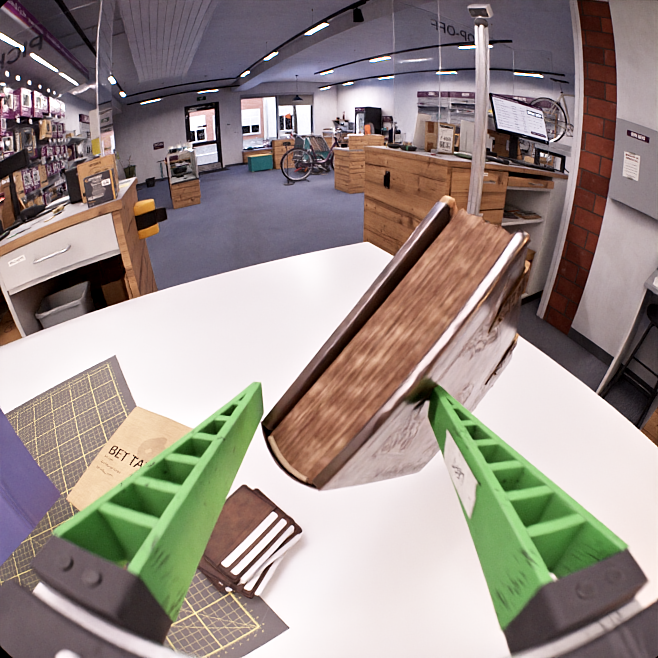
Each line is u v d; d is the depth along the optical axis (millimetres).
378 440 130
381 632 228
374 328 140
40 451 371
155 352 608
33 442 382
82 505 312
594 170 1389
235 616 237
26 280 687
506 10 1611
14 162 756
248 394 133
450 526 331
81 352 601
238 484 386
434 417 136
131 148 7795
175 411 485
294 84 9076
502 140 1995
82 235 741
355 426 128
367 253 997
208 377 553
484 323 141
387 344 135
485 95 476
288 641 219
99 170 745
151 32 2094
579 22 892
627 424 412
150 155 8241
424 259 141
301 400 142
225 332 664
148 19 1730
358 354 139
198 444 98
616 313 1539
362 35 3231
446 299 130
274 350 616
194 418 475
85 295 924
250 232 3622
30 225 732
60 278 1175
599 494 321
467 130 1773
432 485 382
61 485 332
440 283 134
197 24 2264
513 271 131
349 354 140
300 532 312
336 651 211
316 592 271
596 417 439
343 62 6104
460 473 95
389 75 6322
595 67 1015
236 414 115
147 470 76
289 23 3175
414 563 296
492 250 128
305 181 6310
